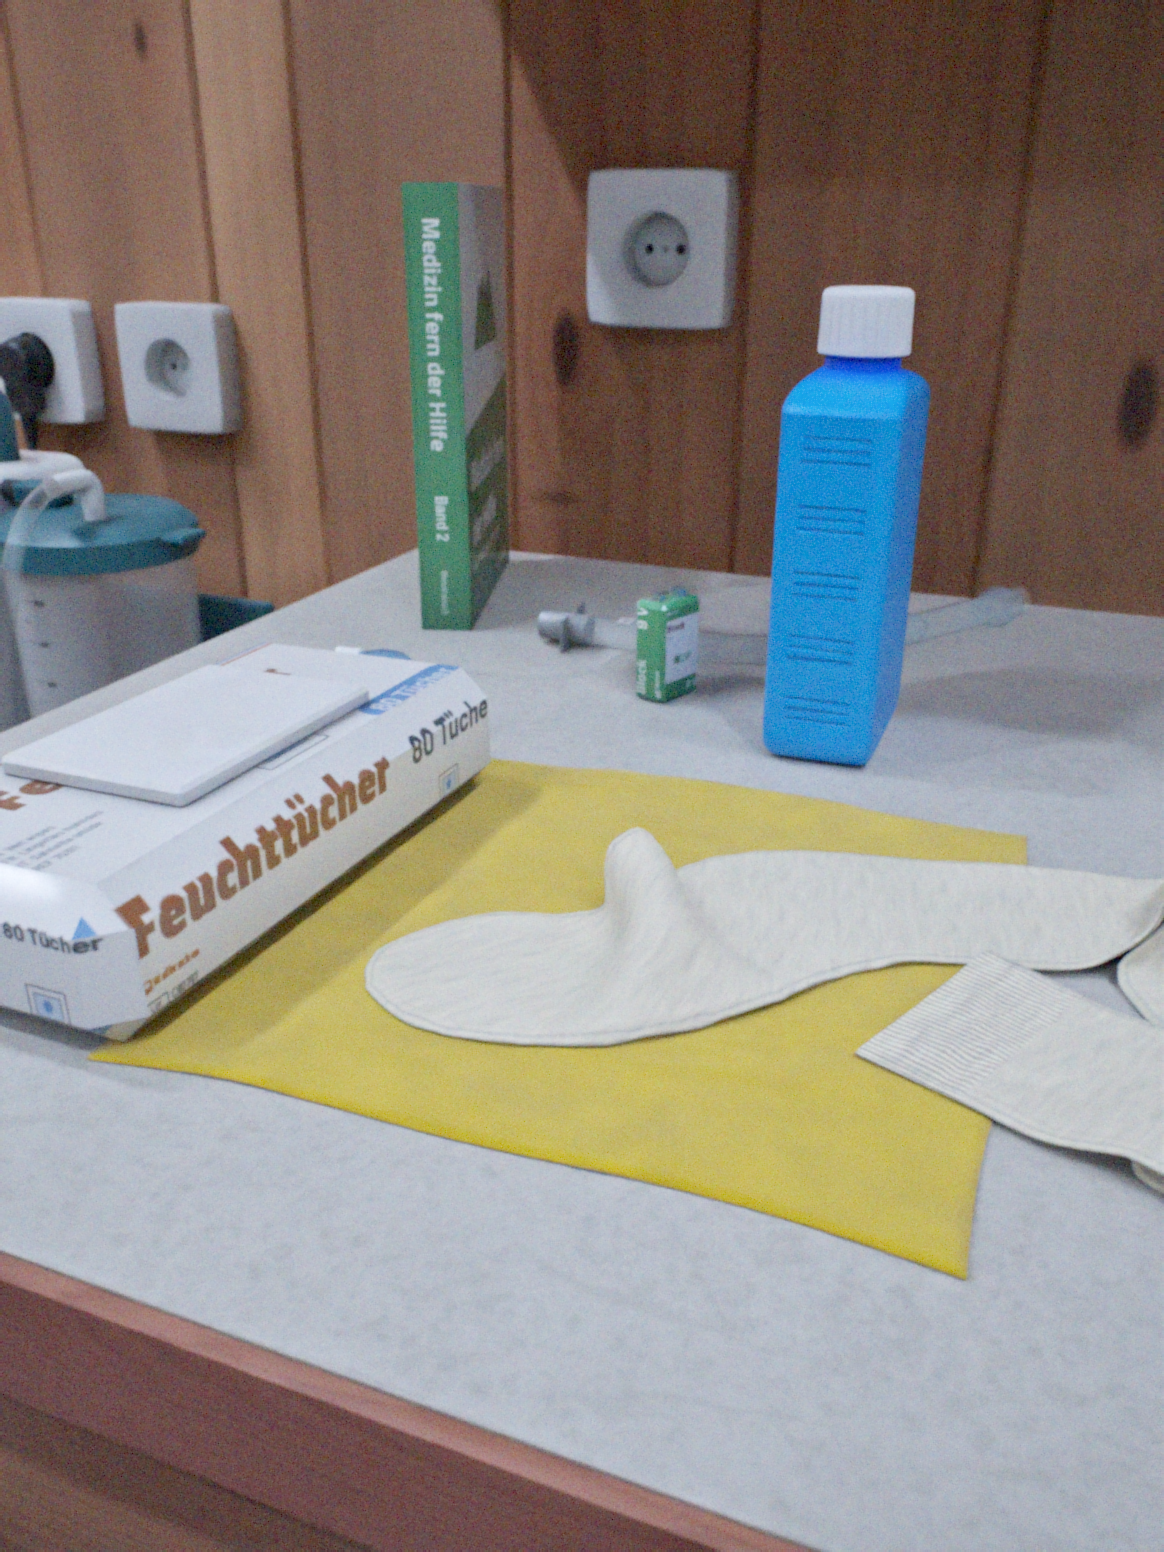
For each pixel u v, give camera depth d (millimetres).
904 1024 348
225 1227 283
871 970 378
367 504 903
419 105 789
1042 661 639
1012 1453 232
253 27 811
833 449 468
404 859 441
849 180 713
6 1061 338
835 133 707
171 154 864
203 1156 304
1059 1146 308
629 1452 232
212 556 971
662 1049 342
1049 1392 244
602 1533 227
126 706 428
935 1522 220
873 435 461
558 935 391
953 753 531
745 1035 348
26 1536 364
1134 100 650
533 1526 233
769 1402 242
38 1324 272
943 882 421
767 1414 239
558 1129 311
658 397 797
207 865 350
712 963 360
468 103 777
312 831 388
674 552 829
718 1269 272
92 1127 314
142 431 954
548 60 751
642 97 738
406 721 440
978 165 686
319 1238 280
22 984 334
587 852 446
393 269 833
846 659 494
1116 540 726
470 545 671
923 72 681
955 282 711
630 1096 324
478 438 684
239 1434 258
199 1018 354
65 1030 351
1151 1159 289
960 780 506
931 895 414
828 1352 252
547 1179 297
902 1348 253
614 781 500
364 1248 277
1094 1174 299
